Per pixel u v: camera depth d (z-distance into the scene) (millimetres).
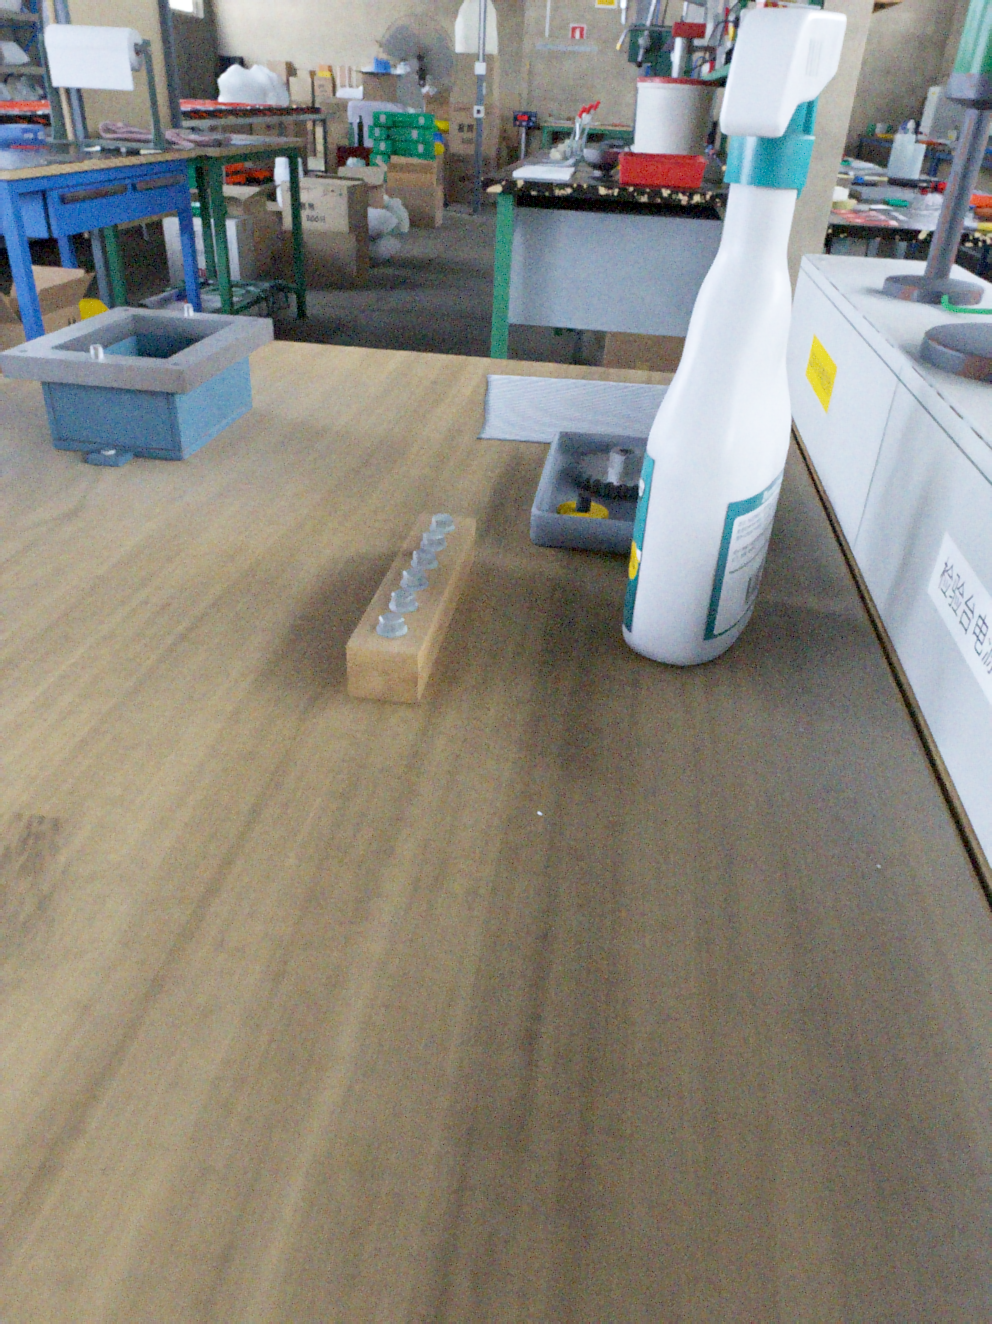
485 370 935
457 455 715
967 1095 268
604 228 2463
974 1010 294
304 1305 214
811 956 309
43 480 633
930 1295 222
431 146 8487
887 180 3749
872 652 484
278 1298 215
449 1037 276
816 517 639
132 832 345
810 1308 219
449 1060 270
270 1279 219
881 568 524
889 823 369
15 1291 214
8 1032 271
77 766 376
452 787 375
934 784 392
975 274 6766
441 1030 278
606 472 657
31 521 575
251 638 468
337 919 313
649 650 459
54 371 637
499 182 2344
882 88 10837
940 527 439
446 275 6136
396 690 422
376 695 425
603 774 387
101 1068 263
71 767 375
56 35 3275
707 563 429
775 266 399
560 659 464
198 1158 242
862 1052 279
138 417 662
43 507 594
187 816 353
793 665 470
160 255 6283
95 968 292
